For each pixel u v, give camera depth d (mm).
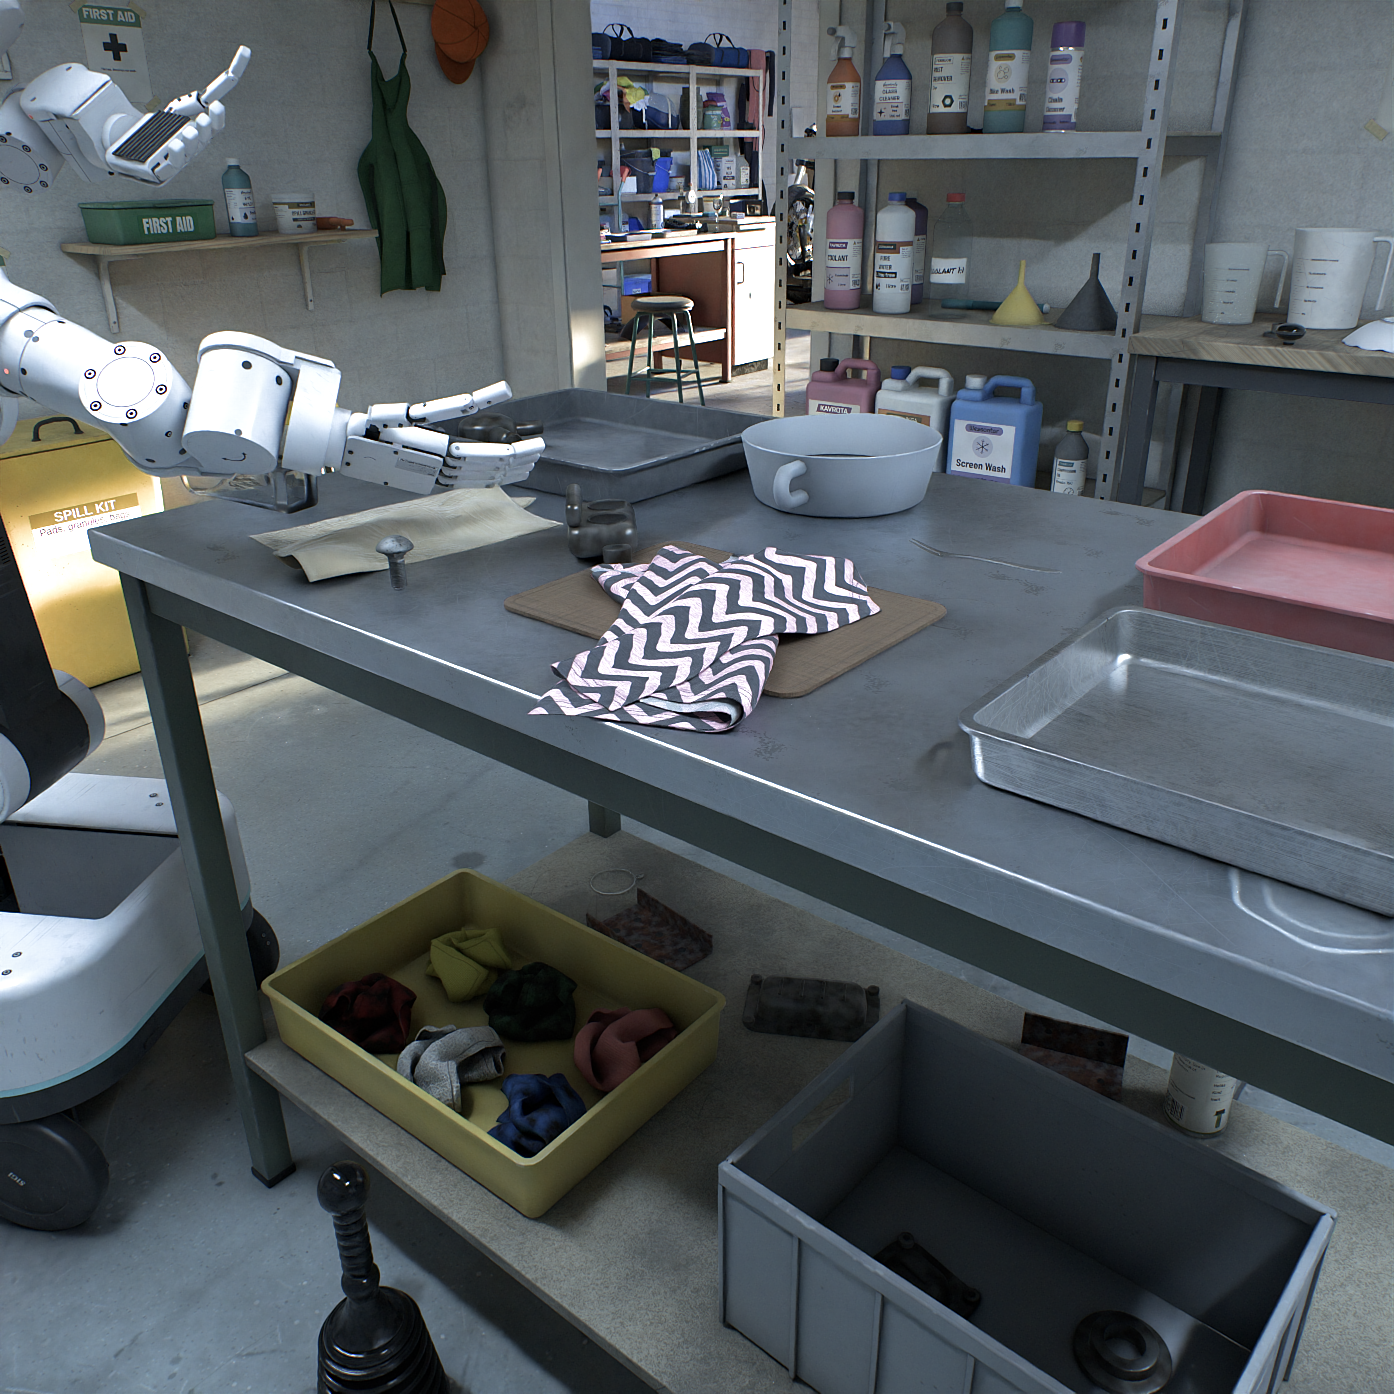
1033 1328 1101
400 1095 1311
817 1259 986
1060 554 1089
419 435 1030
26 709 1440
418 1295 1402
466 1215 1235
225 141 3263
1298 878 592
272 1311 1385
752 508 1240
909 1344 941
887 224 2732
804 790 695
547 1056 1446
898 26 2585
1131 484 2437
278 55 3315
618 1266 1176
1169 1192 1082
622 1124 1304
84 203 2954
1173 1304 1121
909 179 3033
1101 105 2687
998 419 2708
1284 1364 1025
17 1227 1498
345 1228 1134
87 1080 1426
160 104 3109
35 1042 1368
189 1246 1469
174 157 1186
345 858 2272
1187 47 2541
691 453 1289
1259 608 872
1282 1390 1052
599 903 1743
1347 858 571
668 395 6497
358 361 3761
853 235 2820
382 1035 1447
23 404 3041
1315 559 1055
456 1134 1258
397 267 3682
